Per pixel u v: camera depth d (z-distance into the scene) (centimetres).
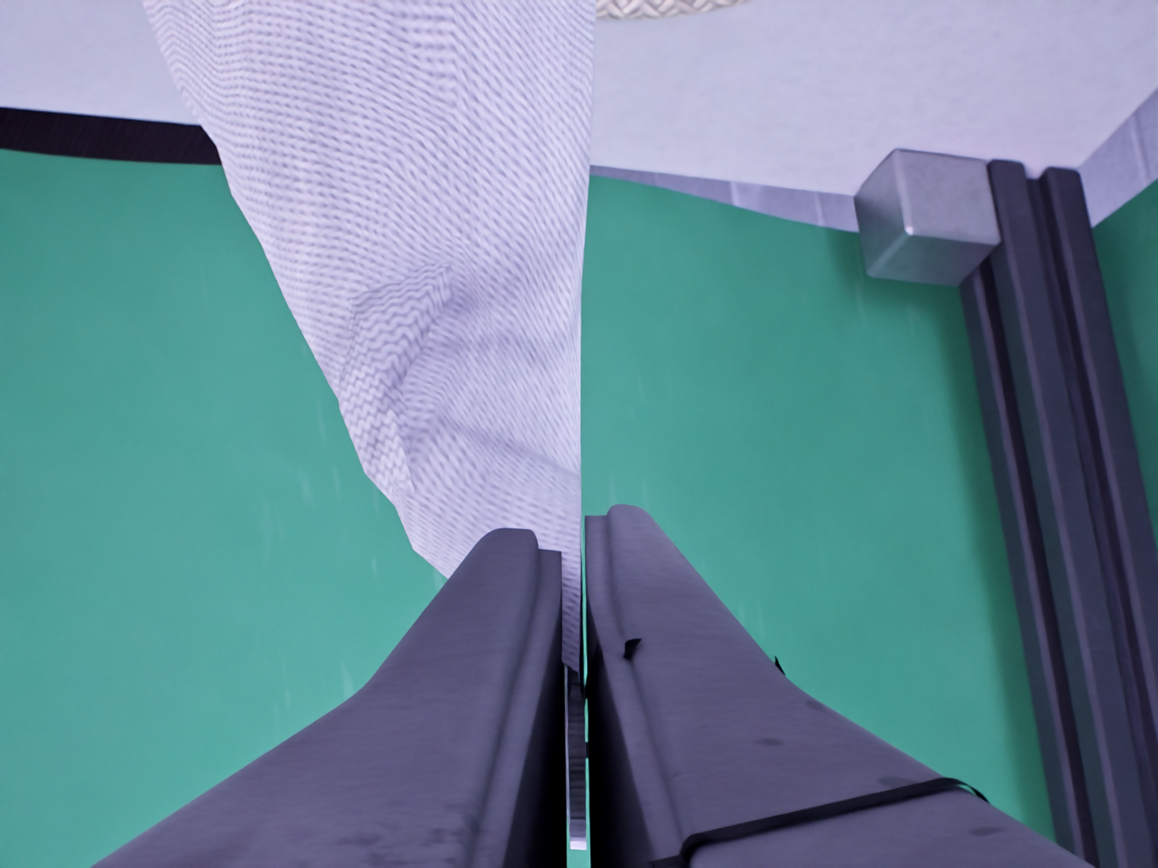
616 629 11.9
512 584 12.3
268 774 10.1
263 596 73.7
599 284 79.4
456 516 13.3
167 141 231.2
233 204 77.5
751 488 79.6
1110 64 78.1
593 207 80.3
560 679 12.3
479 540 13.1
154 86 73.9
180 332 75.7
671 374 79.5
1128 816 75.5
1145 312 84.2
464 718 10.6
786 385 81.7
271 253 14.7
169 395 75.0
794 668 78.2
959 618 81.8
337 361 14.1
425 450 13.6
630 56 75.3
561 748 12.4
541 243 14.2
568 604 12.7
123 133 229.2
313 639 73.6
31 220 75.3
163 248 76.5
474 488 13.4
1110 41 77.0
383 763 10.2
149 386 74.9
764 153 80.6
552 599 12.3
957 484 83.5
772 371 81.6
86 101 74.2
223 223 77.3
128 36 71.7
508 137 14.2
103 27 71.2
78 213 76.0
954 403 84.6
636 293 79.9
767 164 81.2
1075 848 77.0
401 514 13.5
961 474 83.7
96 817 70.2
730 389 80.4
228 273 76.7
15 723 70.1
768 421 80.8
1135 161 156.7
